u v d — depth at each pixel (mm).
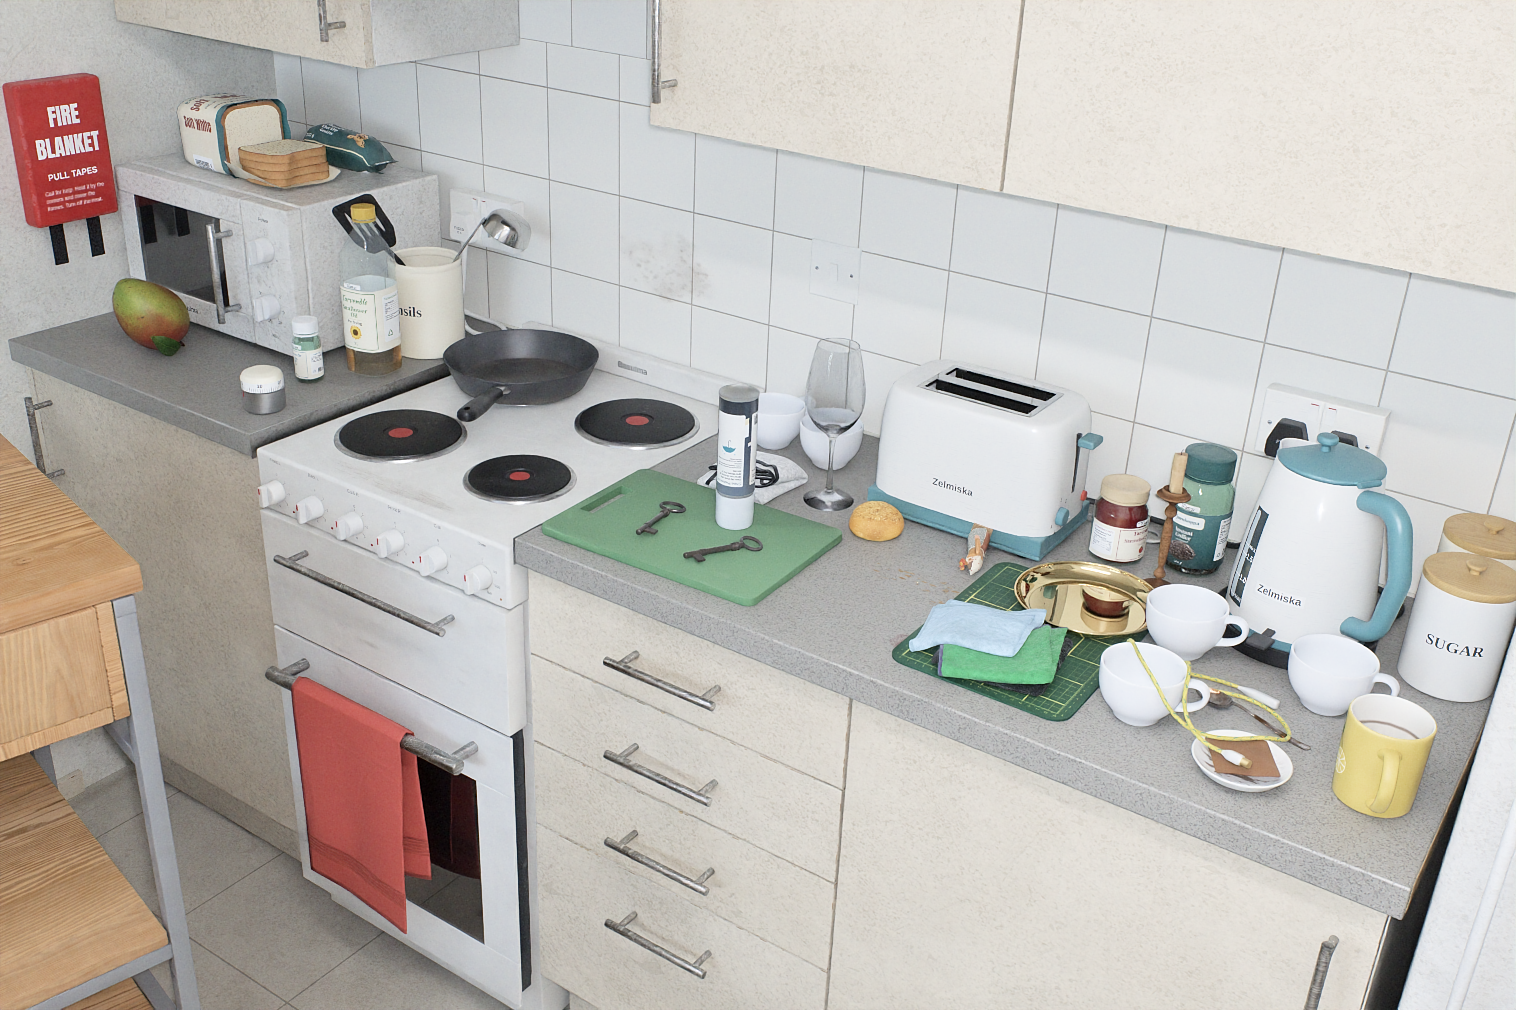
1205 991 1554
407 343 2449
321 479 2091
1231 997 1538
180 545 2414
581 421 2280
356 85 2638
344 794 2210
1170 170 1530
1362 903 1389
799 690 1738
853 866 1787
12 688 1595
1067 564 1865
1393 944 1581
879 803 1727
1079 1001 1657
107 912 1872
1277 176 1471
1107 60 1528
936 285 2106
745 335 2332
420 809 2168
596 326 2507
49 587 1592
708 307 2355
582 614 1910
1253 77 1452
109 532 2531
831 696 1712
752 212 2244
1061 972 1657
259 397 2209
